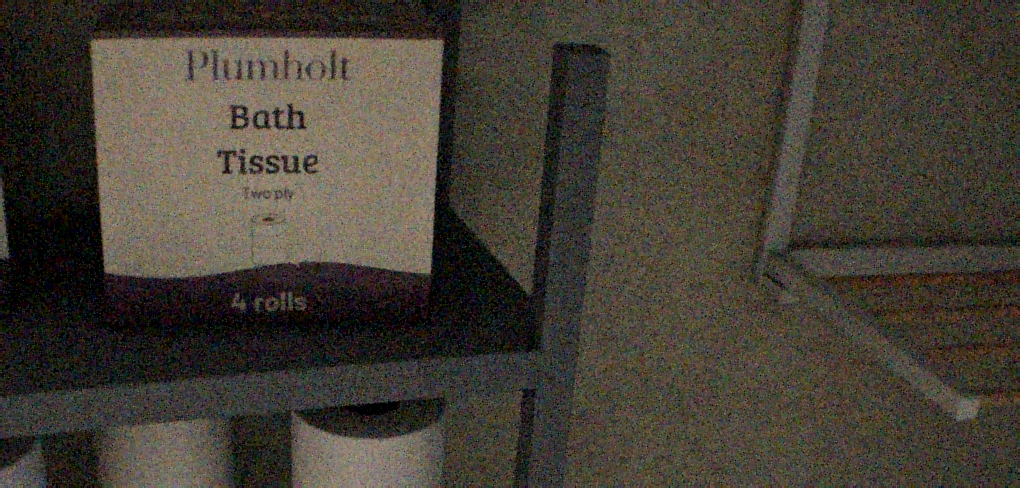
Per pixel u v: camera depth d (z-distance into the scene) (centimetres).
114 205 75.8
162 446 91.8
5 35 91.3
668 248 120.8
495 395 123.6
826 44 113.9
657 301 123.6
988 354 106.8
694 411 132.5
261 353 78.0
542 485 86.8
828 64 115.1
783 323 130.0
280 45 72.3
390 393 79.2
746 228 122.3
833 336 133.1
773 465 140.2
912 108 120.6
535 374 81.9
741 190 119.7
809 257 124.3
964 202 129.0
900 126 121.3
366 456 86.3
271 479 120.7
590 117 73.2
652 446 133.2
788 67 113.4
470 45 103.8
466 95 106.2
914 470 148.1
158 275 78.8
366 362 77.7
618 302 122.3
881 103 119.2
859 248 125.9
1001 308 116.1
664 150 114.9
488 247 114.7
